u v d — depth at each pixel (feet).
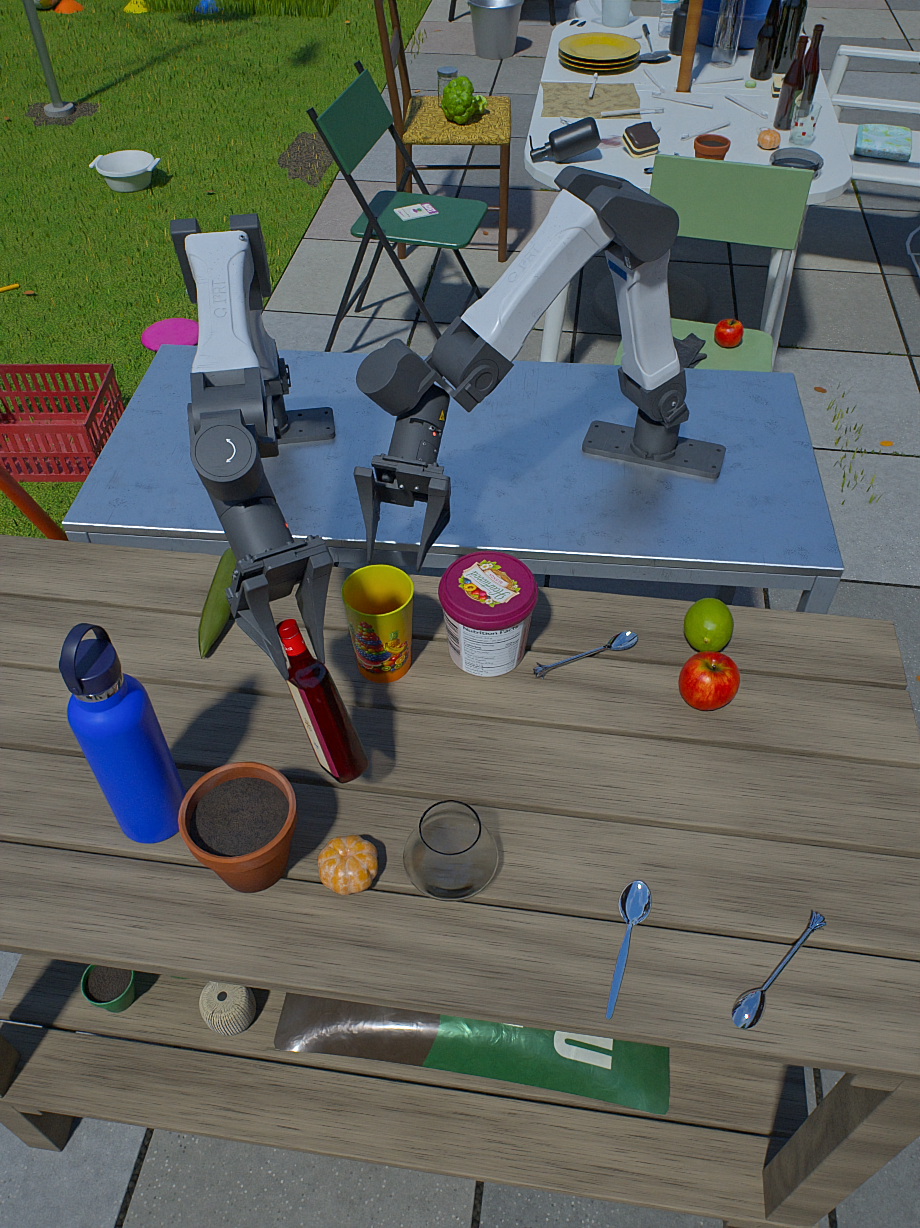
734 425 4.766
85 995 4.608
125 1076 4.569
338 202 13.109
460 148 14.339
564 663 3.786
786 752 3.556
